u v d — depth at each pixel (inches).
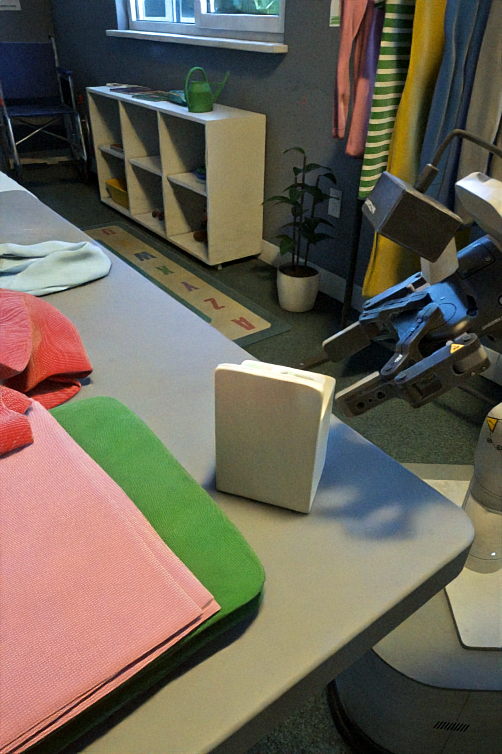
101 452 18.24
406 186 13.62
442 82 45.71
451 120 47.78
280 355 81.80
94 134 130.98
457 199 49.39
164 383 24.04
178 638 12.58
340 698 38.62
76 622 12.61
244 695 13.14
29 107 150.18
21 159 171.83
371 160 56.40
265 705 13.03
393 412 70.69
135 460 18.04
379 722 34.97
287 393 15.50
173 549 14.87
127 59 132.13
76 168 173.86
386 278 61.93
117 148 127.31
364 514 18.00
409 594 15.72
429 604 34.61
